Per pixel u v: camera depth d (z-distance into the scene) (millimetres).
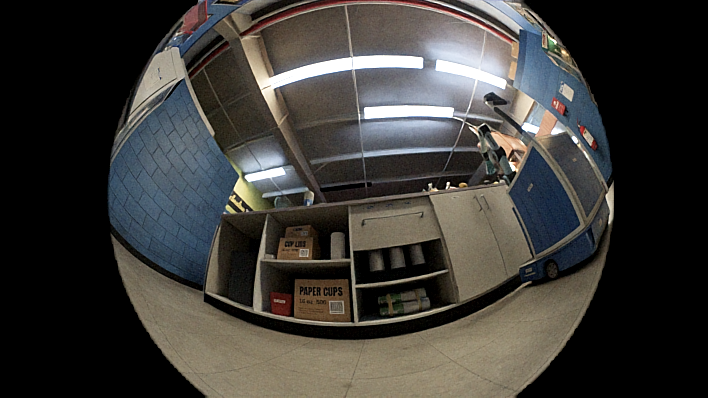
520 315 242
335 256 1048
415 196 1194
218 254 1093
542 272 356
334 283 914
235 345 262
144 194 473
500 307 470
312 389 149
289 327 725
